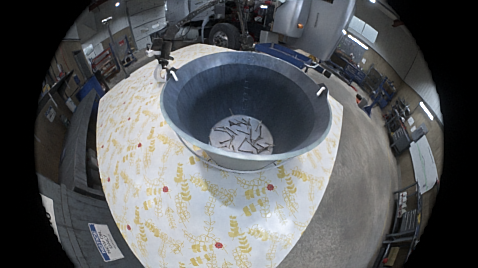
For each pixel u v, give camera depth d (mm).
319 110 193
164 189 296
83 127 405
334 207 1045
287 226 266
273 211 290
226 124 420
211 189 312
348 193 1126
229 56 270
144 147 356
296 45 1650
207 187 314
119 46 3369
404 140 1087
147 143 366
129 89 558
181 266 181
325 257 702
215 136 392
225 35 2043
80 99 580
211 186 317
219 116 411
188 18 341
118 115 432
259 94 363
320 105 194
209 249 225
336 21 688
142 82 592
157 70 473
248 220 275
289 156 115
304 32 1294
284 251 226
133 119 420
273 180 336
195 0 1454
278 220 276
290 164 365
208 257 211
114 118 421
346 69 2848
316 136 147
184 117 221
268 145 388
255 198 307
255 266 203
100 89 959
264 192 317
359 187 1160
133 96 512
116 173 288
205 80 282
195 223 259
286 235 252
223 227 262
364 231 759
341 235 828
